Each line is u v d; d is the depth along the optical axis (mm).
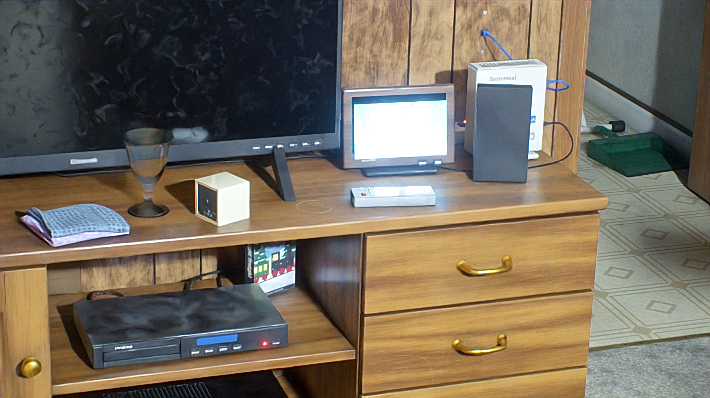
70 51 2850
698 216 4701
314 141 3054
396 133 3124
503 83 3188
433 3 3334
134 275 3322
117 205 2942
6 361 2774
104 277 3303
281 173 3010
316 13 2973
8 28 2802
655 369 3738
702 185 4813
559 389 3162
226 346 2966
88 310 3035
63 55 2849
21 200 2953
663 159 5174
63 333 3051
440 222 2957
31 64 2836
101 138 2921
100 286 3306
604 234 4545
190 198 2987
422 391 3062
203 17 2907
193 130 2973
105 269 3297
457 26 3368
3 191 2994
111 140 2929
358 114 3102
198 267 3362
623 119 5544
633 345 3855
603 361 3771
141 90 2915
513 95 3058
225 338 2963
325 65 3013
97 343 2902
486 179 3116
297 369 3415
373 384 3023
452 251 2982
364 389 3020
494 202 3011
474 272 2967
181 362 2949
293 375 3450
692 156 4861
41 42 2828
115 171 3107
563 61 3467
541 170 3189
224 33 2930
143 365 2933
